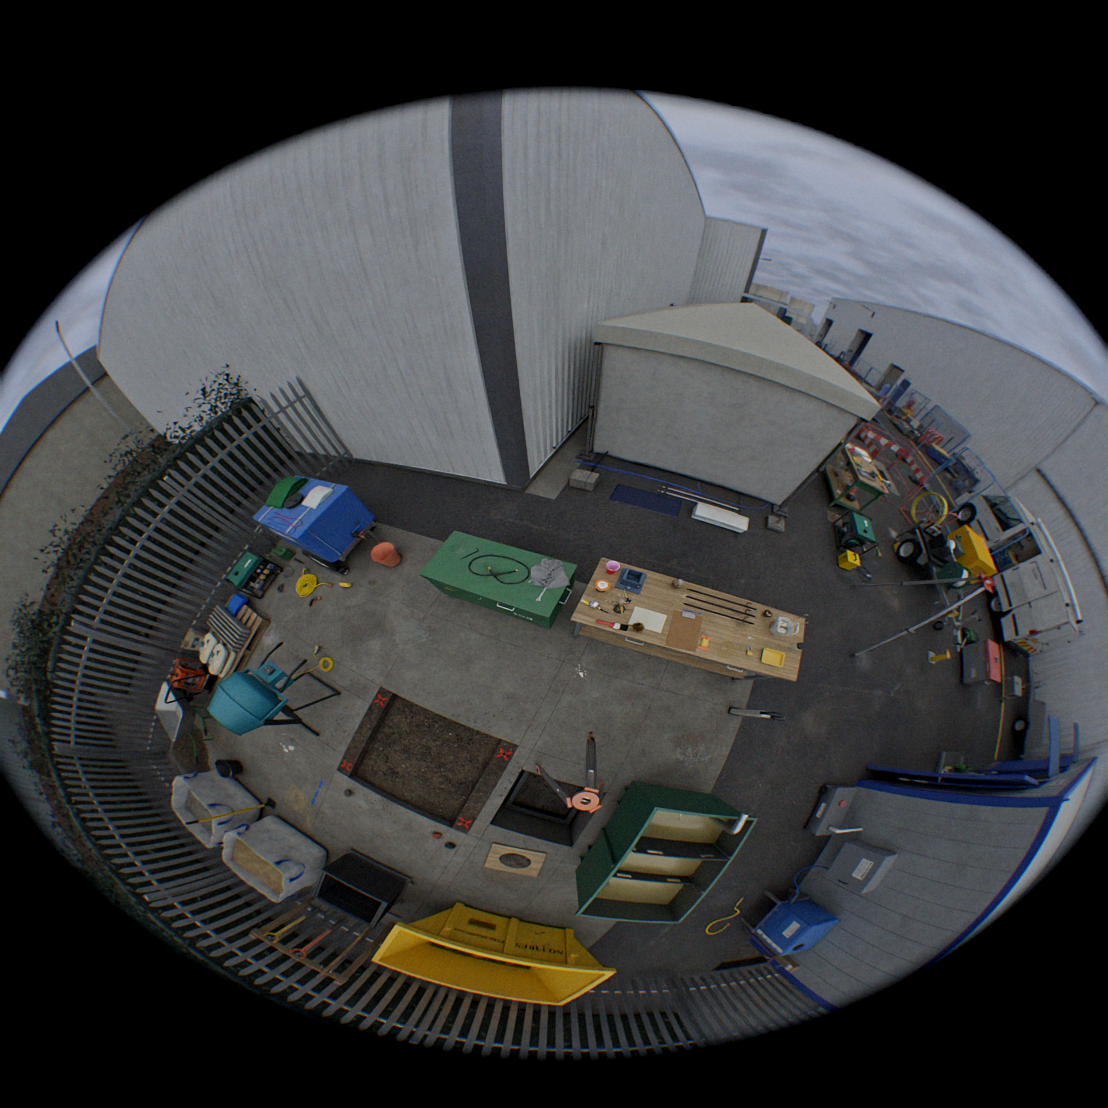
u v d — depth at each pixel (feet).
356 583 10.312
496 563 8.462
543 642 9.339
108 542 4.923
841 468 14.982
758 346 6.363
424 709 8.465
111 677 3.429
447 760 7.615
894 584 8.084
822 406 6.961
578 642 9.348
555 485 12.831
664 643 6.512
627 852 3.998
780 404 7.733
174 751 4.714
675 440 11.320
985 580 4.120
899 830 2.778
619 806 6.234
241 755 6.260
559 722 8.054
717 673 8.760
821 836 4.691
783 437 8.954
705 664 8.263
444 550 8.682
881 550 11.490
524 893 4.688
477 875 5.050
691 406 9.426
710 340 6.530
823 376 5.930
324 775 6.532
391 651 9.037
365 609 9.777
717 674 8.743
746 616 6.824
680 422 10.342
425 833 5.844
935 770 5.208
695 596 7.108
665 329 6.767
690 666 8.910
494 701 8.349
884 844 2.759
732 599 7.064
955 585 7.569
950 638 8.689
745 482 11.932
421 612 9.781
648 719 8.074
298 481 8.161
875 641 9.014
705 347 6.739
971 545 7.322
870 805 4.650
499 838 5.951
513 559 8.471
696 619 6.792
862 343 35.605
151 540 7.750
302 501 7.999
